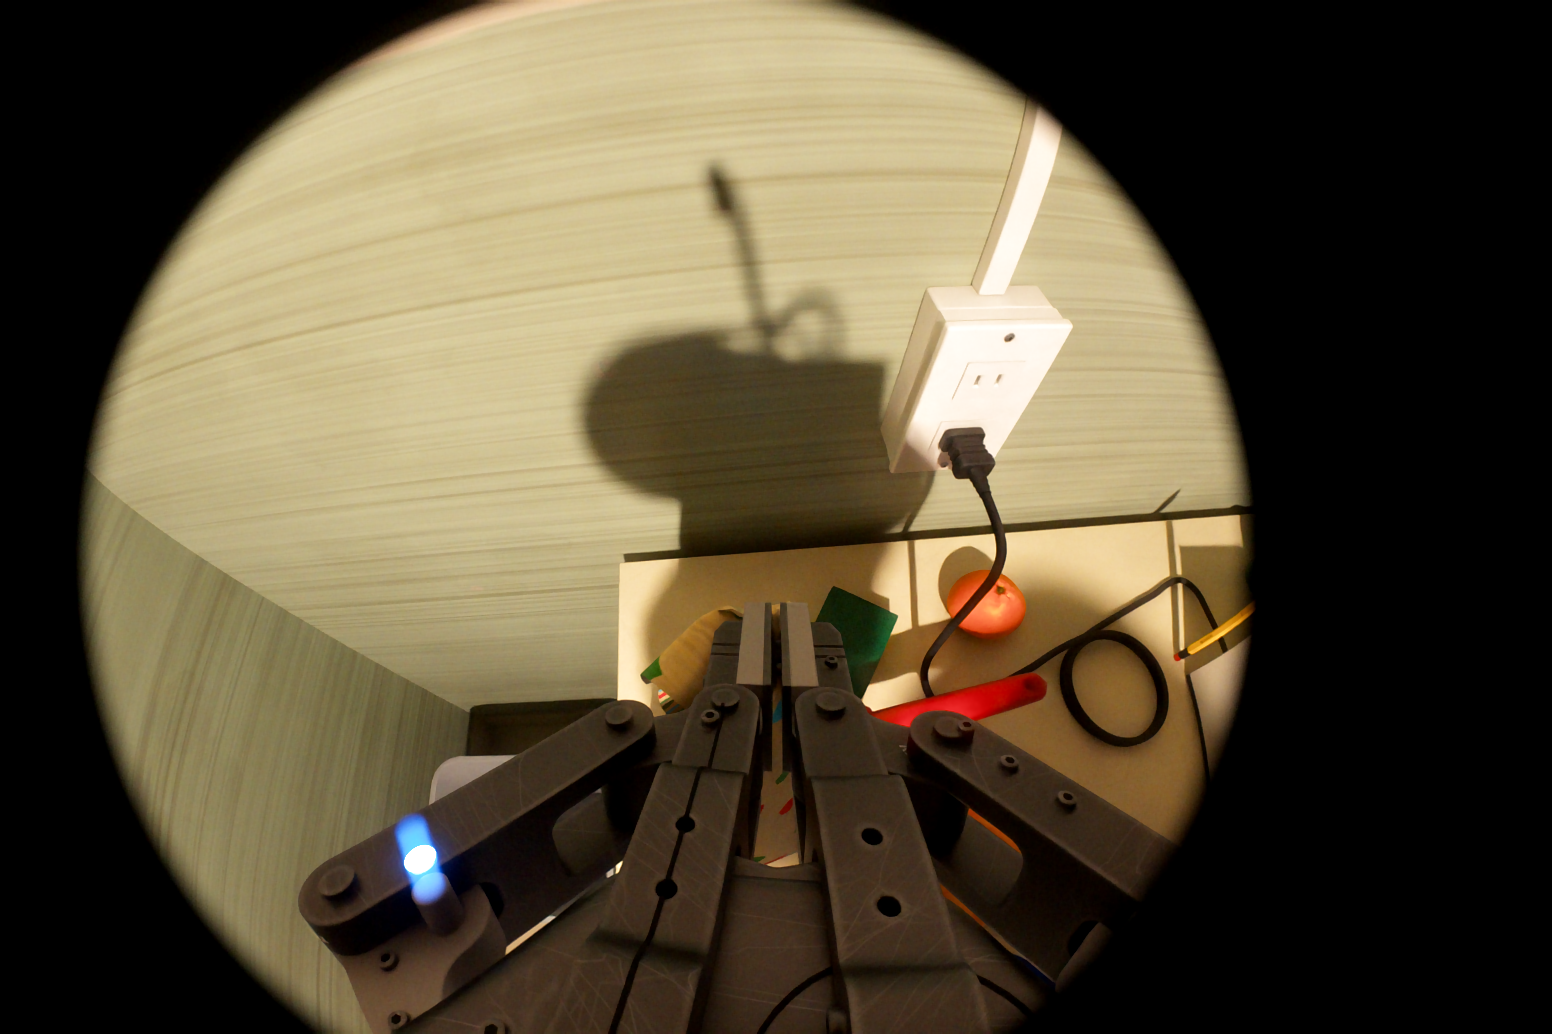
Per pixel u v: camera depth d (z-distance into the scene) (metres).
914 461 0.336
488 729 1.157
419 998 0.054
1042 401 0.341
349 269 0.245
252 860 0.500
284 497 0.410
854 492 0.434
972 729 0.074
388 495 0.415
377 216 0.223
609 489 0.419
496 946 0.065
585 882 0.084
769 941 0.053
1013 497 0.445
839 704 0.085
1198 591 0.398
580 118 0.194
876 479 0.419
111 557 0.380
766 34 0.166
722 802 0.065
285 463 0.373
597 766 0.079
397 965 0.058
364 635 0.686
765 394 0.335
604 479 0.408
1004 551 0.277
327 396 0.319
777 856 0.256
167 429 0.328
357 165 0.200
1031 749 0.367
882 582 0.449
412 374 0.309
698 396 0.335
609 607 0.627
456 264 0.249
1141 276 0.247
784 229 0.240
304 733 0.617
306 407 0.325
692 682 0.131
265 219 0.214
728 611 0.138
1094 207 0.216
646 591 0.468
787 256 0.252
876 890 0.051
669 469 0.400
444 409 0.336
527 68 0.175
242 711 0.524
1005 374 0.268
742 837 0.070
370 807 0.728
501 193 0.219
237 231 0.216
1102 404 0.341
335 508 0.427
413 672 0.835
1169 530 0.440
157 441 0.337
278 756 0.568
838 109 0.191
